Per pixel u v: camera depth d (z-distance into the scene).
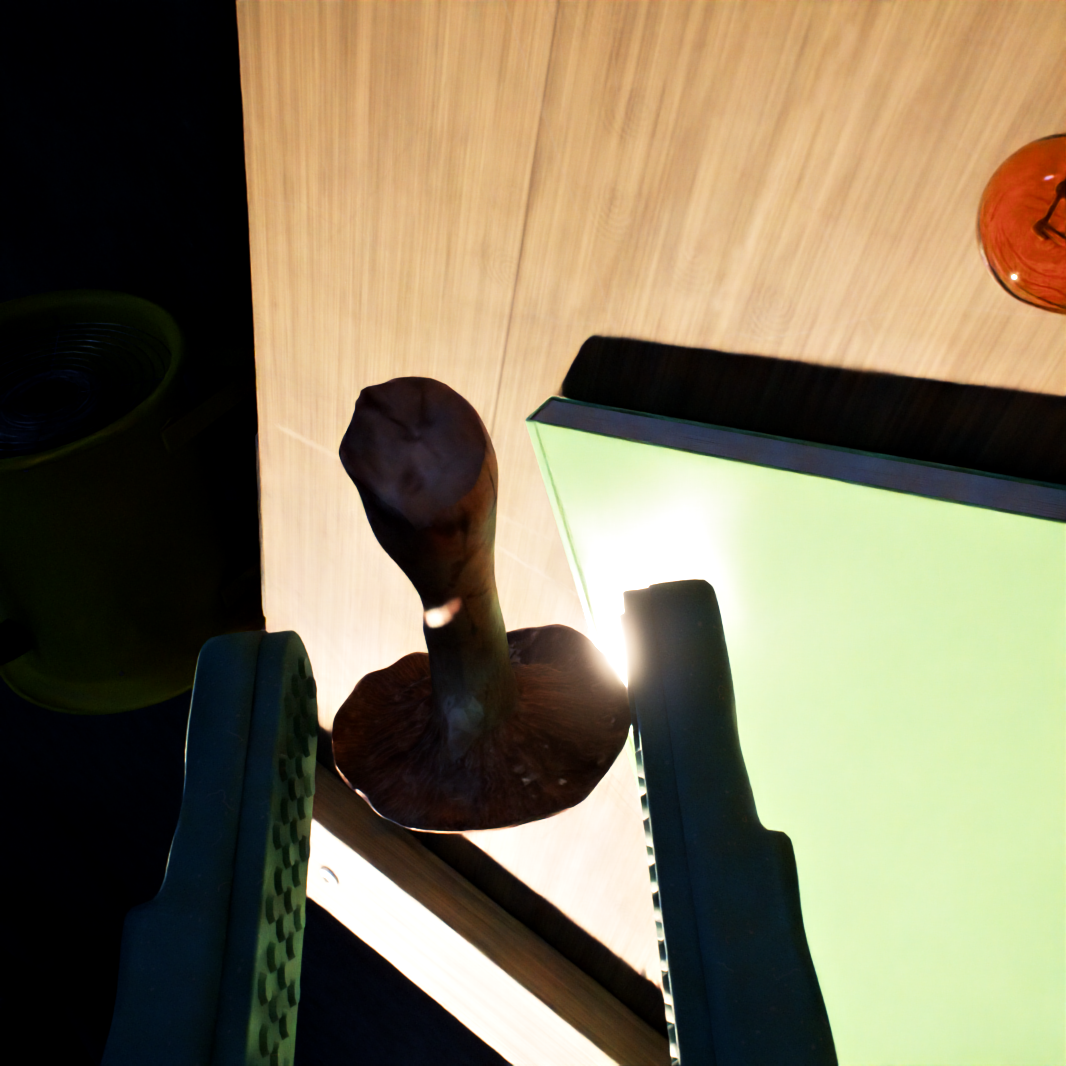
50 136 1.782
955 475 0.241
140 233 1.793
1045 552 0.229
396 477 0.144
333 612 0.425
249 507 1.949
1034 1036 0.314
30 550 1.641
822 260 0.234
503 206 0.273
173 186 1.684
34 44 1.680
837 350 0.244
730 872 0.139
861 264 0.230
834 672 0.279
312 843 0.506
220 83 1.512
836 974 0.350
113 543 1.660
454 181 0.277
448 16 0.252
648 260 0.258
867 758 0.290
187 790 0.154
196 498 1.737
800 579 0.269
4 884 4.857
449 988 0.510
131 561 1.687
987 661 0.252
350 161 0.293
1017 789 0.268
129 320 1.774
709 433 0.270
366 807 0.495
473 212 0.279
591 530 0.300
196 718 0.159
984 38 0.196
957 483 0.239
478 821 0.161
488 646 0.165
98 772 3.391
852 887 0.323
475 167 0.271
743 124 0.228
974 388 0.232
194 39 1.494
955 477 0.240
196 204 1.678
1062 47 0.191
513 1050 0.508
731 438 0.267
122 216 1.795
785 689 0.292
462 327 0.303
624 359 0.278
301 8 0.274
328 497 0.384
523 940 0.475
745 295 0.249
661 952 0.140
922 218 0.218
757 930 0.135
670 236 0.251
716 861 0.139
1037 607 0.237
